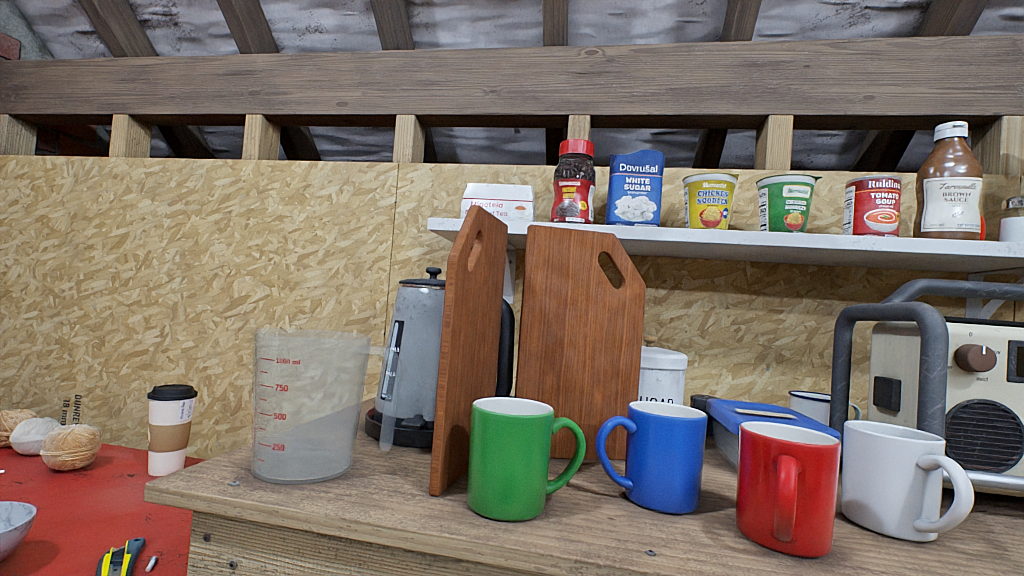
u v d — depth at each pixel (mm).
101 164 1210
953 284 592
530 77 1023
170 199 1167
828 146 1206
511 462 411
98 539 674
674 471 454
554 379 603
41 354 1221
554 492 490
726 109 947
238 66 1160
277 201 1112
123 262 1185
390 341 655
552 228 605
